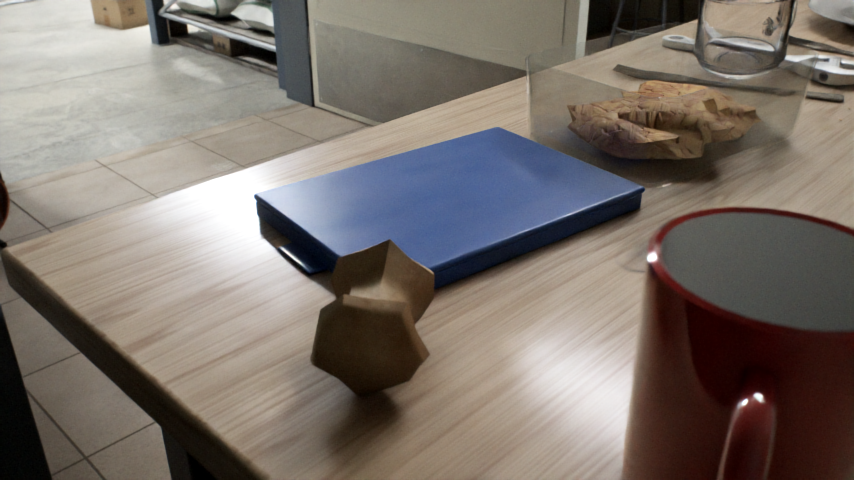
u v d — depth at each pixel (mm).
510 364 354
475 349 364
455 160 528
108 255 442
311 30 2821
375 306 315
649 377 253
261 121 2831
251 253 444
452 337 372
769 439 198
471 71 2367
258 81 3261
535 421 321
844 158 568
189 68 3430
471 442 310
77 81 3261
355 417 323
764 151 580
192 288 411
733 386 225
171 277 421
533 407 328
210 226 474
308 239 436
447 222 447
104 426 1412
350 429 316
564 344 367
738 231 279
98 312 391
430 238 430
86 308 394
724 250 282
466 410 327
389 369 321
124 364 359
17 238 2043
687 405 239
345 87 2796
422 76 2516
